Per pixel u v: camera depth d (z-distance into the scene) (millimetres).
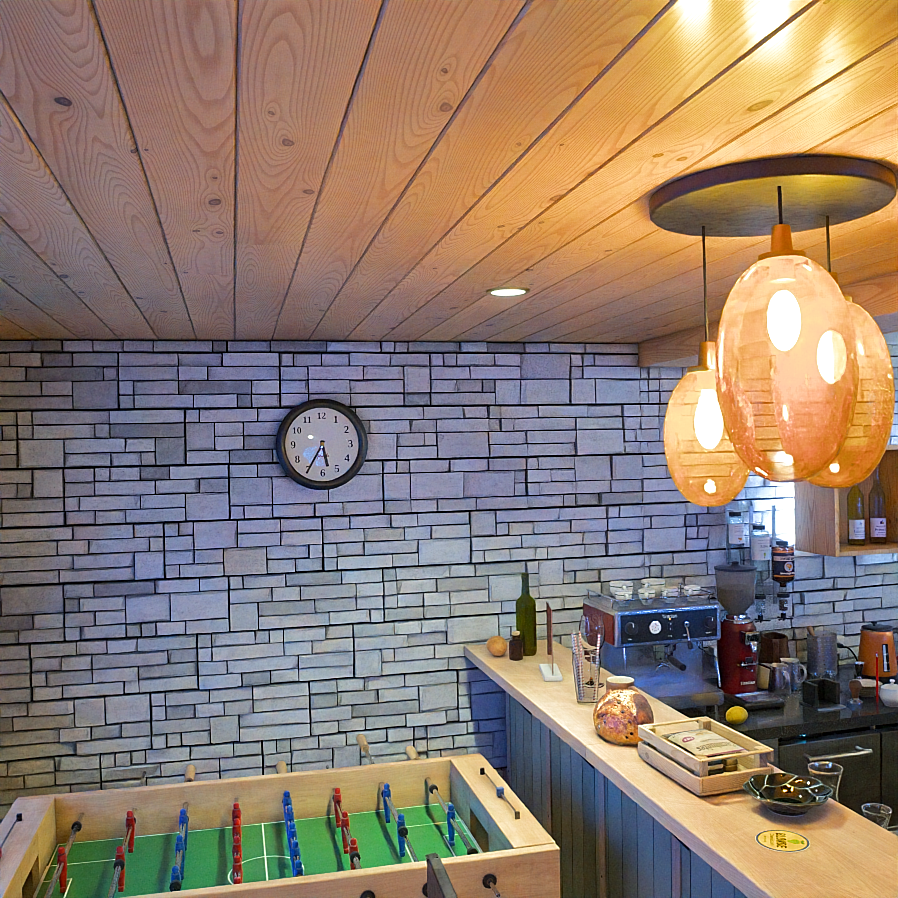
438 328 3096
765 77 1017
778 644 3593
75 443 3130
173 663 3221
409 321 2913
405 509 3413
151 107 1068
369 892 2084
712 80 1029
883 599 3943
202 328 2958
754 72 1003
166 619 3207
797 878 1519
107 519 3161
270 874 2383
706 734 2043
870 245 1908
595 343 3633
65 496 3123
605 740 2290
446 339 3409
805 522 3692
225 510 3262
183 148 1217
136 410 3183
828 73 1007
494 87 1037
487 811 2443
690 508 3707
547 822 3035
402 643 3405
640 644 3159
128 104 1056
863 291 2334
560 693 2745
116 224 1605
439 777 2860
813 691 3232
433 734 3434
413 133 1185
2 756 3067
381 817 2754
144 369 3187
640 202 1544
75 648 3128
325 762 3348
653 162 1325
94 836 2608
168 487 3208
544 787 3076
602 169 1355
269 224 1637
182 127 1138
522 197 1500
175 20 853
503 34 903
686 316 2928
